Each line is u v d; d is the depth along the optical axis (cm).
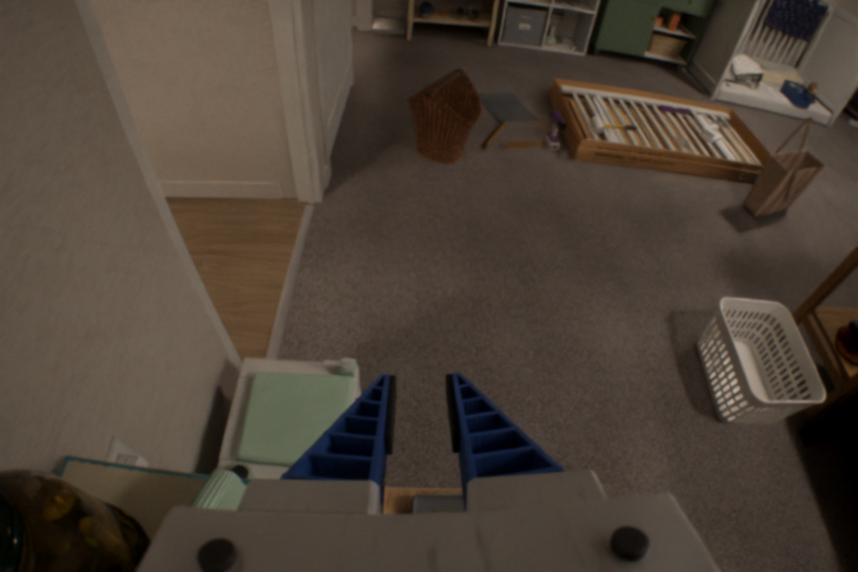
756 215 228.5
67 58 41.6
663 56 351.1
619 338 169.1
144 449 63.1
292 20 139.4
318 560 6.2
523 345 163.8
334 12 204.2
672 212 223.7
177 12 135.9
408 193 212.9
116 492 41.3
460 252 190.9
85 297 49.5
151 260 65.4
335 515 7.1
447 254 189.5
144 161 61.0
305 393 85.9
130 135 56.6
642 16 319.6
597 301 180.1
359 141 238.0
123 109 54.0
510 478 9.0
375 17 355.6
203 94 161.8
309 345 156.2
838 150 310.8
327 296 170.4
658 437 143.7
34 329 40.6
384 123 251.6
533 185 225.5
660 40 340.2
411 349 158.9
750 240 216.6
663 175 245.4
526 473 9.6
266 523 6.8
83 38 43.6
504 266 187.9
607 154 240.8
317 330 160.4
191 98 162.7
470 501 8.6
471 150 240.7
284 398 84.7
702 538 121.9
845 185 273.5
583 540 6.5
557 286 183.4
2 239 35.8
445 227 199.9
